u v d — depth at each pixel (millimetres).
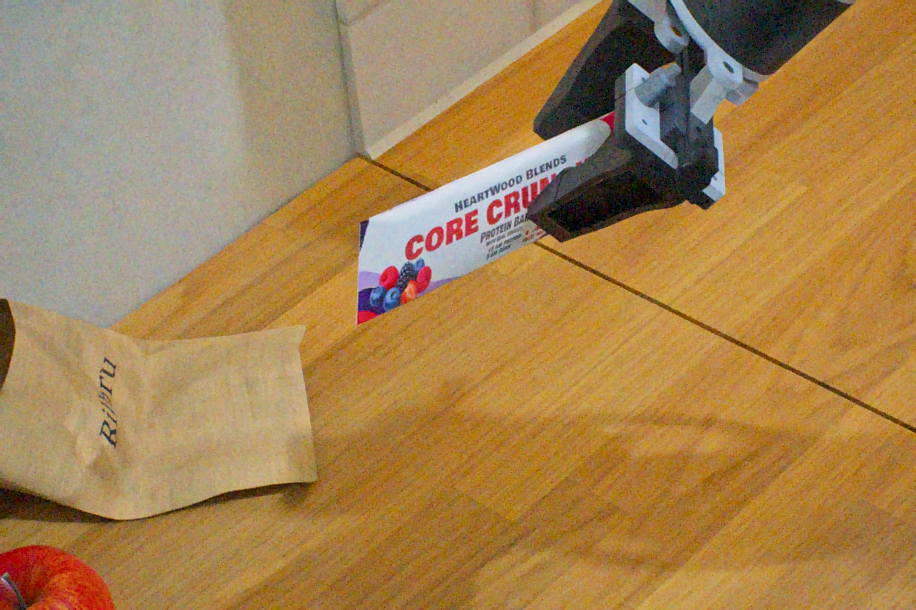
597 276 1237
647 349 1188
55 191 1172
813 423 1136
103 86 1168
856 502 1093
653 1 909
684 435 1137
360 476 1134
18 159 1144
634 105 835
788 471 1112
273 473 1125
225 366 1182
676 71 835
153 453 1156
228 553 1101
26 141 1143
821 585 1055
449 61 1359
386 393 1178
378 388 1182
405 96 1341
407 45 1324
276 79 1264
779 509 1093
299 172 1311
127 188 1211
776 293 1213
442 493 1120
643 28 910
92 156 1182
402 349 1203
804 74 1362
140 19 1168
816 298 1208
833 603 1046
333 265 1261
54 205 1175
